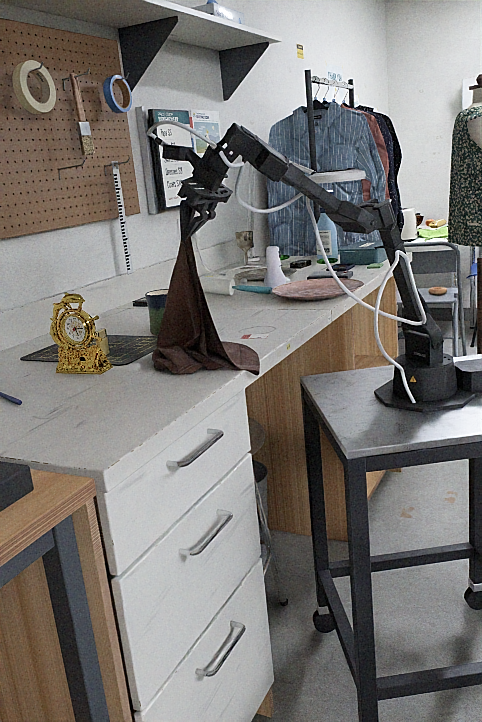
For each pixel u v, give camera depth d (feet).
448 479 8.736
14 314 5.417
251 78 9.257
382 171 8.625
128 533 3.347
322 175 7.150
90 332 4.377
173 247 7.630
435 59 15.083
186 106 7.770
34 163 5.545
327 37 11.912
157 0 5.799
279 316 5.537
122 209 6.426
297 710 5.313
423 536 7.514
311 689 5.509
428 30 14.976
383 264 7.481
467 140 9.699
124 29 6.540
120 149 6.571
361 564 4.285
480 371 4.714
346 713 5.238
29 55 5.451
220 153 3.823
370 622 4.409
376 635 6.049
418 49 15.175
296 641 6.076
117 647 3.410
